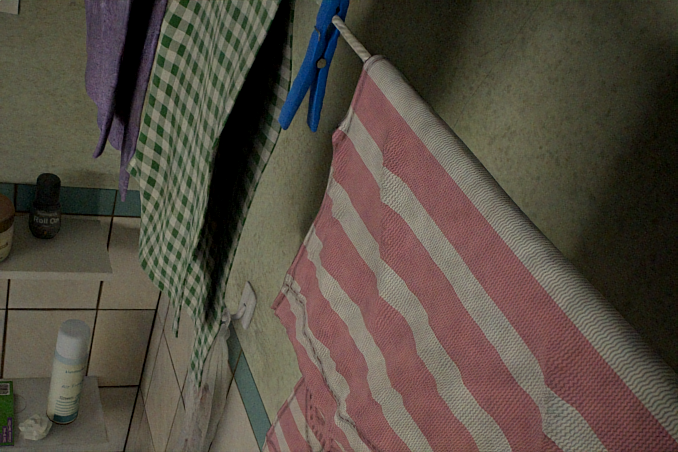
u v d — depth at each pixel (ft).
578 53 1.732
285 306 1.338
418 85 2.277
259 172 1.757
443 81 2.168
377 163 1.129
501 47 1.957
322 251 1.217
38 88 3.848
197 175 1.869
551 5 1.810
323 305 1.211
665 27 1.541
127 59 2.977
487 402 0.890
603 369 0.757
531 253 0.850
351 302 1.158
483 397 0.895
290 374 3.069
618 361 0.743
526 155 1.866
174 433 4.559
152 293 4.855
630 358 0.737
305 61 1.371
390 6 2.429
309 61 1.357
